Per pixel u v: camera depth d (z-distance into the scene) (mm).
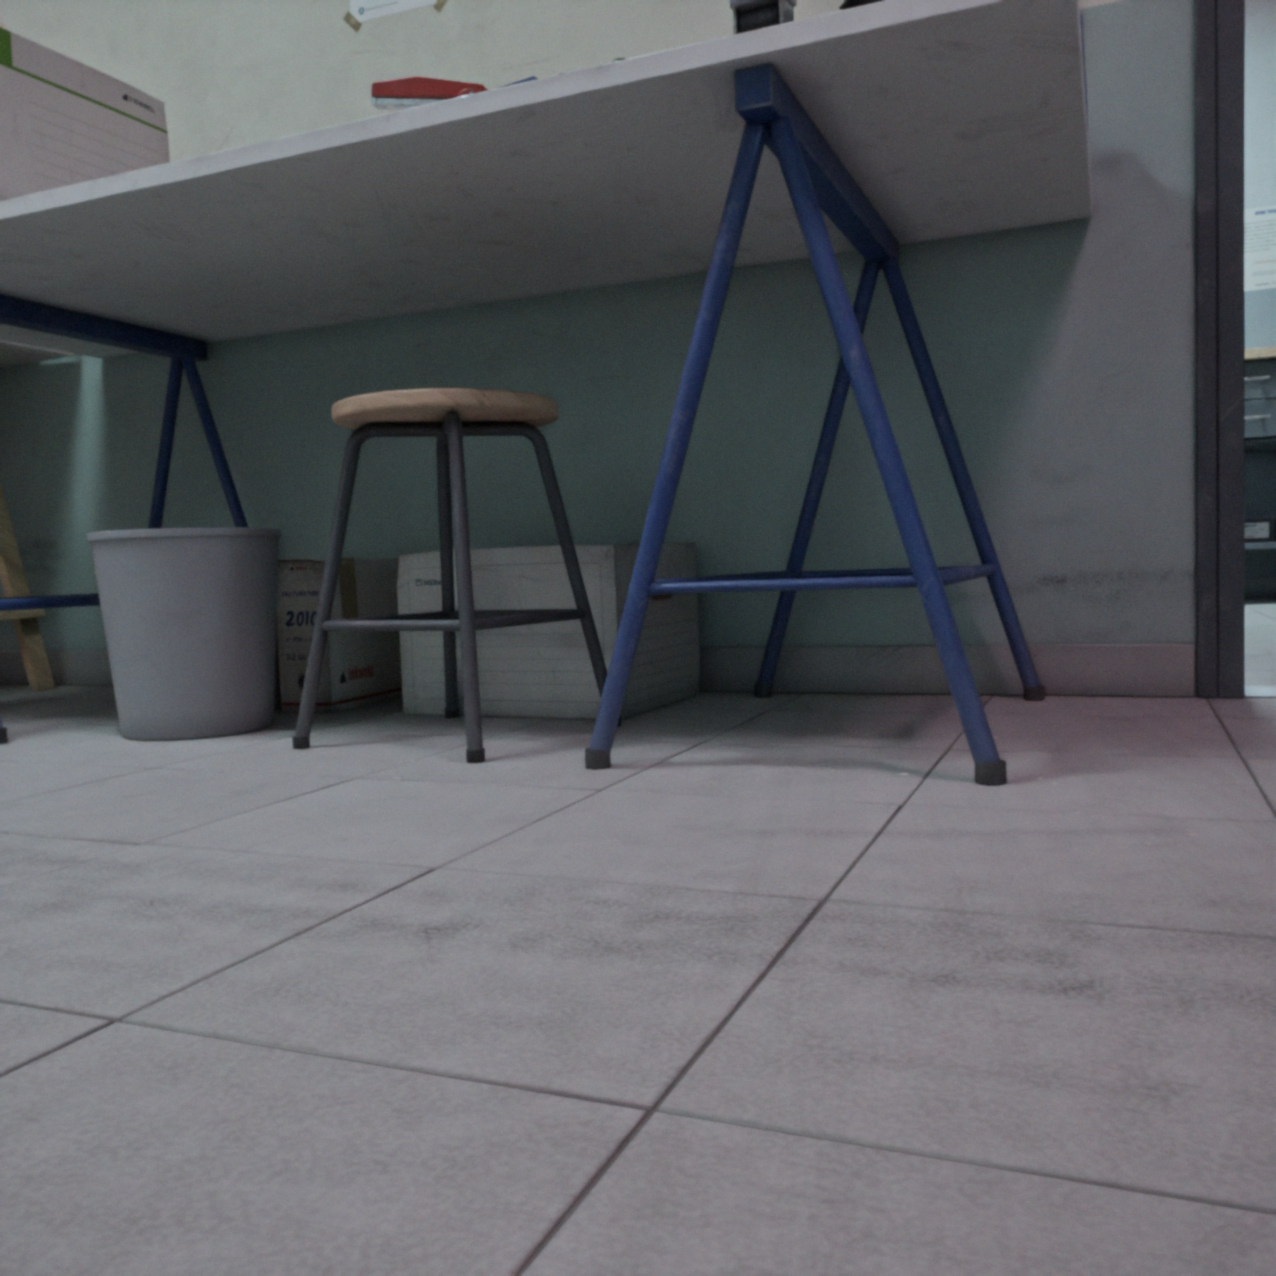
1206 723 1426
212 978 645
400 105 1310
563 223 1604
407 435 1502
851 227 1537
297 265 1770
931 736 1404
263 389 2293
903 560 1823
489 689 1740
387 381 2177
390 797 1148
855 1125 451
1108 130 1660
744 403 1906
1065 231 1693
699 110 1220
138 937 724
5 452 2591
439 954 671
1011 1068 496
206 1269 373
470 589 1363
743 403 1906
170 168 1381
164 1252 383
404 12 2101
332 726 1703
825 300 1142
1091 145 1670
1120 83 1649
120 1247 387
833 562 1868
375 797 1150
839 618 1871
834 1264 363
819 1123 454
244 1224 398
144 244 1630
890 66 1128
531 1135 453
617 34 1943
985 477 1765
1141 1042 518
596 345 2002
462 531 1371
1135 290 1663
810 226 1139
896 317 1798
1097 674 1715
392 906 771
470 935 704
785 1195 404
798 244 1755
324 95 2183
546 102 1184
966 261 1751
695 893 776
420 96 1297
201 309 2034
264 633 1680
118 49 2371
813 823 969
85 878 874
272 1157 444
